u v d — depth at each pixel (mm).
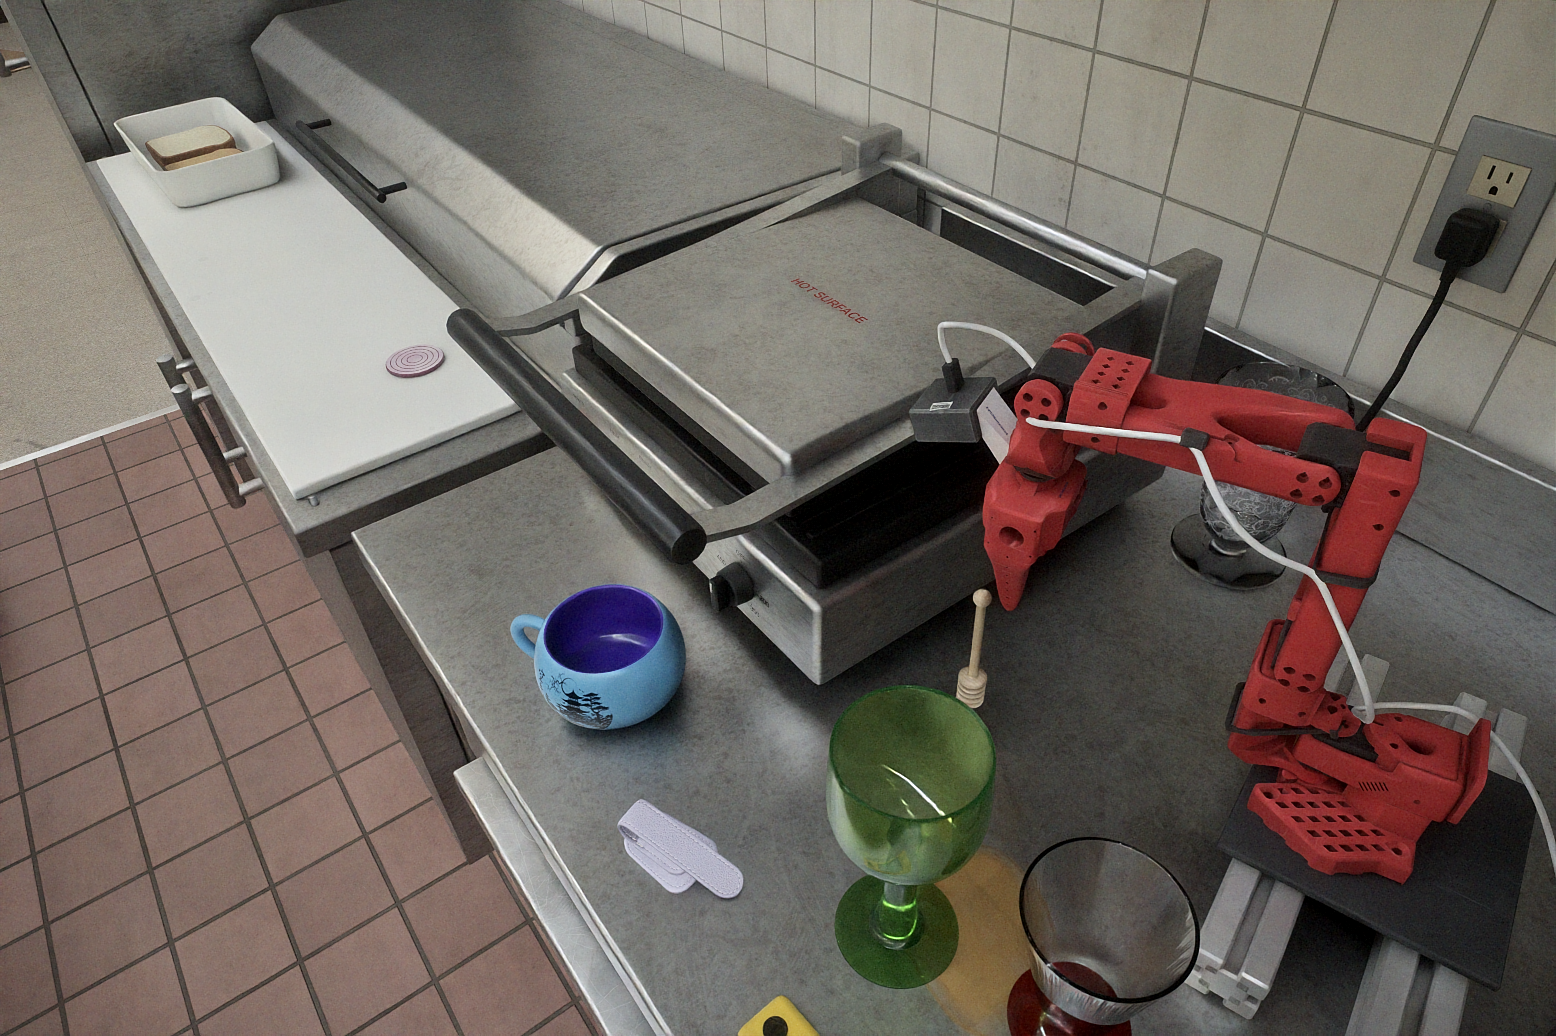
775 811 673
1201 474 500
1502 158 714
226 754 1834
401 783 1772
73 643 2058
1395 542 847
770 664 770
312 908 1600
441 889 1617
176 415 2678
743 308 786
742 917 618
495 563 867
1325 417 497
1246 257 912
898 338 745
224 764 1817
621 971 611
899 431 672
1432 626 775
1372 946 587
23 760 1840
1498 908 557
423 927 1569
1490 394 791
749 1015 573
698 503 760
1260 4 810
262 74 1721
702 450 761
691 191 1086
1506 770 630
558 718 738
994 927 607
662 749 714
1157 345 757
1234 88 856
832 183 941
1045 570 837
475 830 1313
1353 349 867
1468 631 770
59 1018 1483
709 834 662
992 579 792
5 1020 1483
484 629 809
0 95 4811
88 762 1831
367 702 1914
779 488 640
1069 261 1034
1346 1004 566
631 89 1346
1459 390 809
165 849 1690
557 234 1037
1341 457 472
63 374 2859
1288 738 611
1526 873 621
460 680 769
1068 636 781
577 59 1455
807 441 651
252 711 1907
